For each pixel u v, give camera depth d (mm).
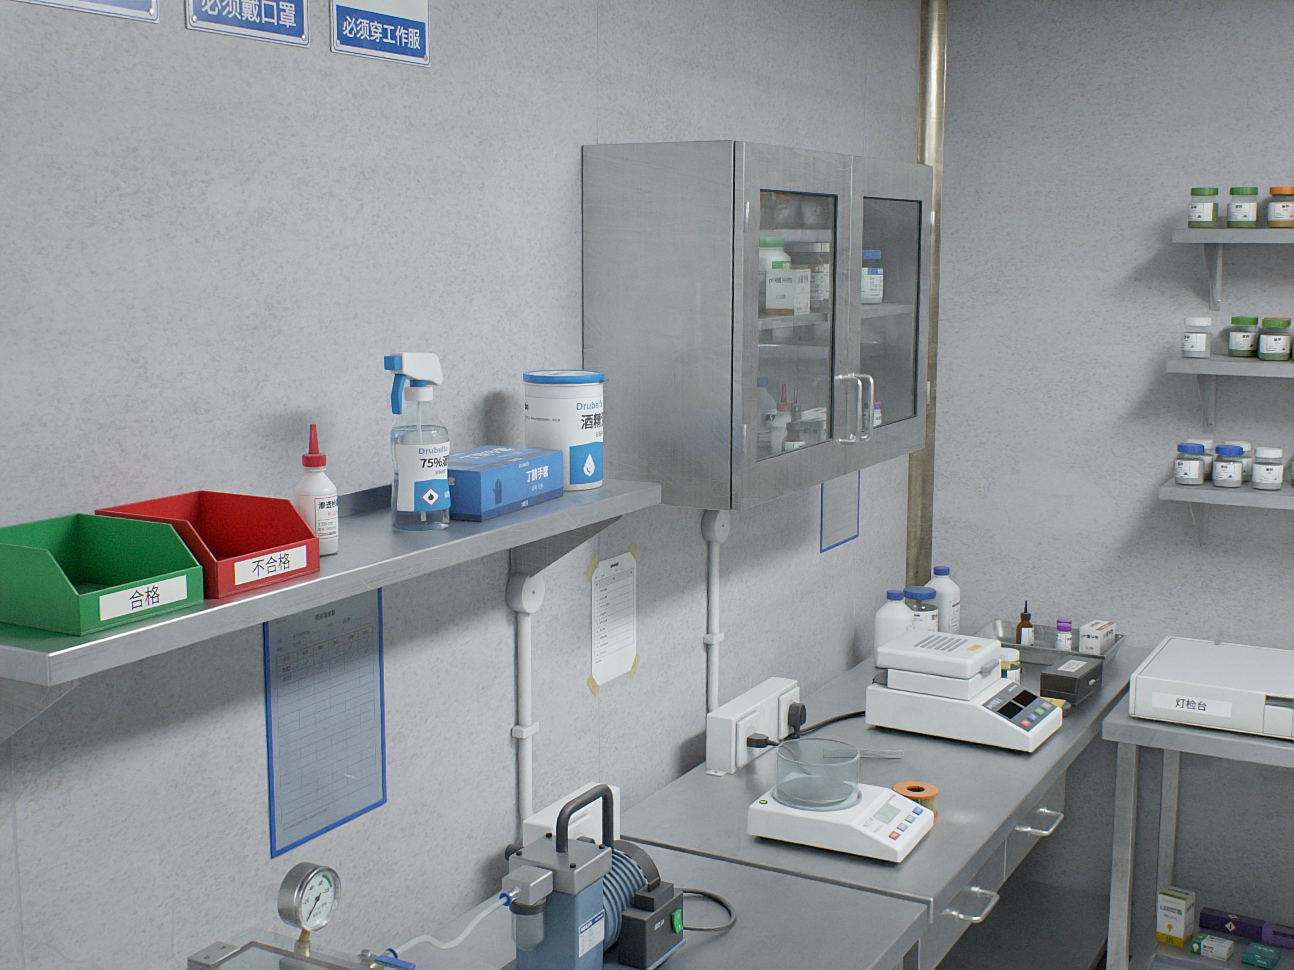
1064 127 3650
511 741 2387
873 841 2402
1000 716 2937
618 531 2631
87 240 1612
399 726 2137
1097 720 3166
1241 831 3657
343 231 1961
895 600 3498
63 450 1605
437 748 2219
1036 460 3782
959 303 3826
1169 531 3650
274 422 1877
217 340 1784
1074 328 3698
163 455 1725
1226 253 3512
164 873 1772
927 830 2516
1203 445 3438
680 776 2902
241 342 1818
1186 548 3636
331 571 1667
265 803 1912
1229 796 3660
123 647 1405
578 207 2445
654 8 2609
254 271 1829
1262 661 3236
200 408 1769
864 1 3417
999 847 2692
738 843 2486
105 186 1628
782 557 3244
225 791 1849
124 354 1666
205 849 1827
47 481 1590
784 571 3258
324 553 1745
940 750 2944
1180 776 3627
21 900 1600
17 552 1417
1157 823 3751
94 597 1400
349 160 1962
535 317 2360
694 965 2067
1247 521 3563
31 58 1536
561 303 2422
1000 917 3663
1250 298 3499
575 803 1996
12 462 1551
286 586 1594
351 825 2061
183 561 1522
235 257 1800
